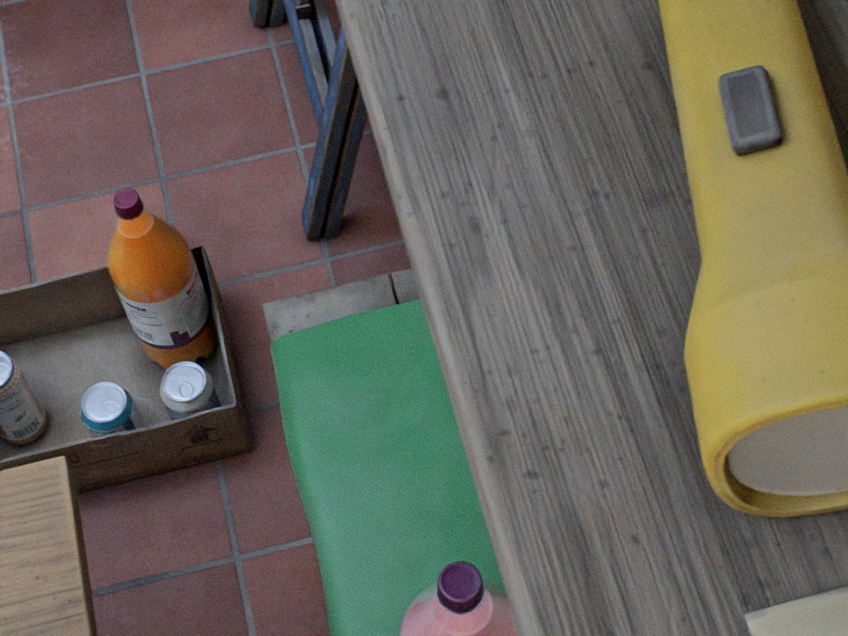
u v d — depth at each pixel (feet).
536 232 1.315
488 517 1.215
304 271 6.974
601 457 1.206
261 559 6.285
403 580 4.488
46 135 7.435
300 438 4.723
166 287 6.112
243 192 7.210
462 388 1.244
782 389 1.040
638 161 1.347
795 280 1.081
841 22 1.414
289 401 4.801
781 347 1.057
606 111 1.376
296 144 7.336
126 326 6.857
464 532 4.547
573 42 1.417
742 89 1.204
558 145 1.360
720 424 1.063
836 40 1.404
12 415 6.321
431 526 4.560
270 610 6.174
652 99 1.380
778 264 1.100
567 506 1.187
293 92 7.495
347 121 6.420
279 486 6.445
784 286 1.081
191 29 7.728
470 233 1.317
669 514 1.180
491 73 1.404
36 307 6.677
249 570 6.264
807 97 1.213
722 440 1.065
